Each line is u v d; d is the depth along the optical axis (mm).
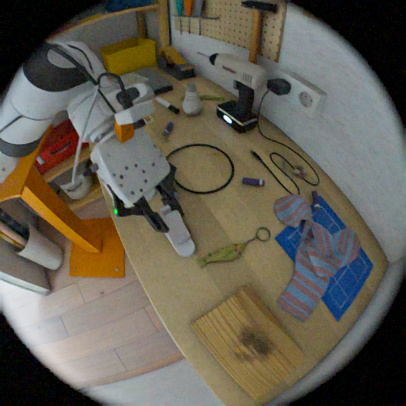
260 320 274
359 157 332
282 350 240
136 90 226
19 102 132
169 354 924
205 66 683
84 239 1037
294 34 294
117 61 743
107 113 229
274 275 330
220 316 282
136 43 940
